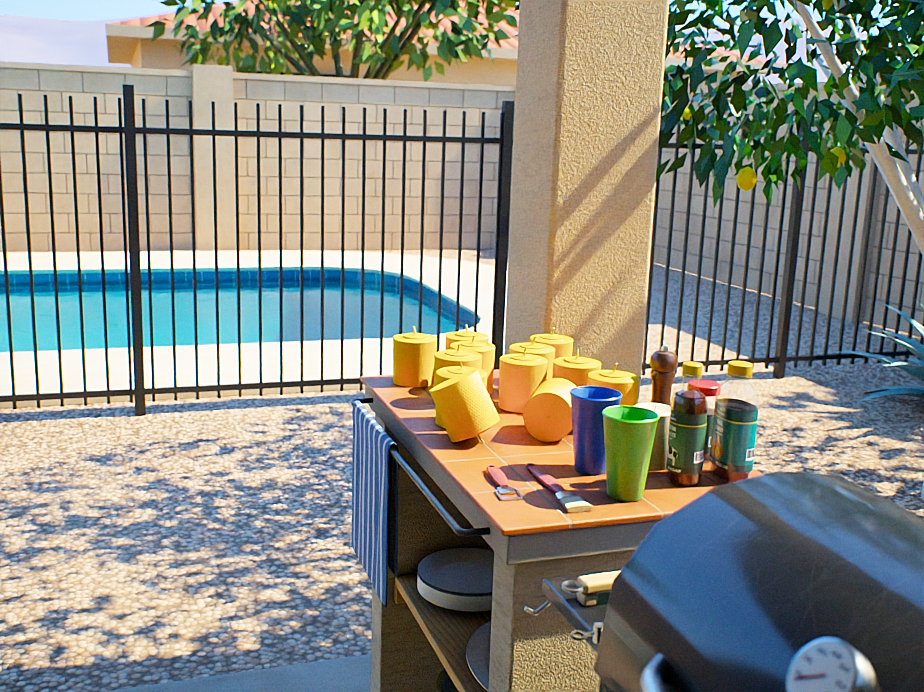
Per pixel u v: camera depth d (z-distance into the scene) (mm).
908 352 6446
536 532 1458
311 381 5226
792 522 1040
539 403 1828
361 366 5300
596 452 1659
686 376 1608
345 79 11000
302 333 5161
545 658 1533
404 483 2241
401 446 2219
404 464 1789
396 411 2001
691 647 979
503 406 2035
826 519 1038
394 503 1914
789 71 2820
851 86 3466
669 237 5721
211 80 10469
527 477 1653
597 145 2410
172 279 4898
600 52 2362
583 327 2502
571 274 2461
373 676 2386
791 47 2891
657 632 1032
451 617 2094
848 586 918
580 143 2395
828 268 8306
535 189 2496
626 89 2403
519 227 2605
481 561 2265
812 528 1022
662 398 1911
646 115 2434
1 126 4517
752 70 2968
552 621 1523
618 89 2396
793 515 1054
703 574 1025
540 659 1530
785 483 1132
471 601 2084
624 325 2538
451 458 1733
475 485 1608
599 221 2454
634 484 1550
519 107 2575
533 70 2480
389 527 1950
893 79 2853
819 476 1174
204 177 10653
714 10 4504
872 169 7818
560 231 2427
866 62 3688
